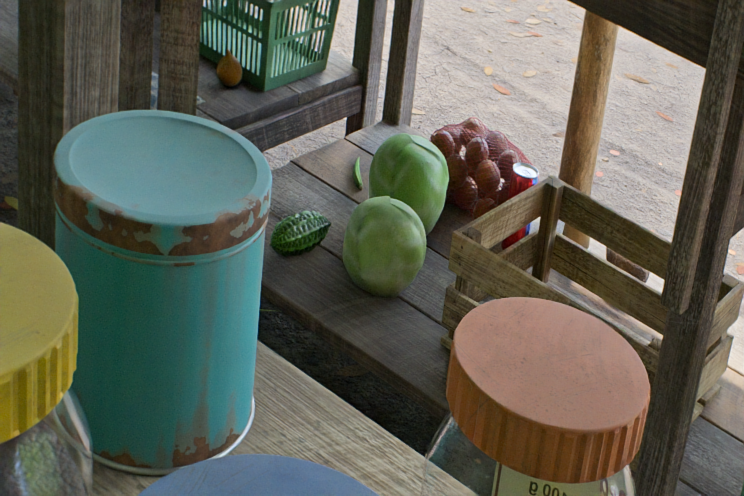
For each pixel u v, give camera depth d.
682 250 1.742
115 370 0.639
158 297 0.625
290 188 2.669
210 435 0.671
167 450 0.659
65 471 0.479
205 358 0.650
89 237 0.619
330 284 2.405
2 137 3.053
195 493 0.371
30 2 0.756
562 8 4.648
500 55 4.150
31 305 0.426
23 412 0.407
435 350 2.304
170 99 2.367
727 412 2.343
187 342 0.640
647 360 2.069
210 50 2.919
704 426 2.290
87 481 0.649
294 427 0.718
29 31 0.763
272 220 2.548
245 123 2.756
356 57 3.057
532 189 2.438
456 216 2.723
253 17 2.802
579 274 2.507
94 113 0.788
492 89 3.911
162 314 0.629
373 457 0.712
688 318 1.836
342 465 0.701
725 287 2.296
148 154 0.663
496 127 3.694
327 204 2.648
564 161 2.887
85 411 0.654
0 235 0.456
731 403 2.370
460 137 2.699
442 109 3.715
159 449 0.657
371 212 2.349
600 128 2.856
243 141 0.694
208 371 0.654
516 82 3.996
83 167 0.639
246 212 0.637
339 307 2.349
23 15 0.763
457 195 2.692
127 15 2.367
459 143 2.687
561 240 2.514
